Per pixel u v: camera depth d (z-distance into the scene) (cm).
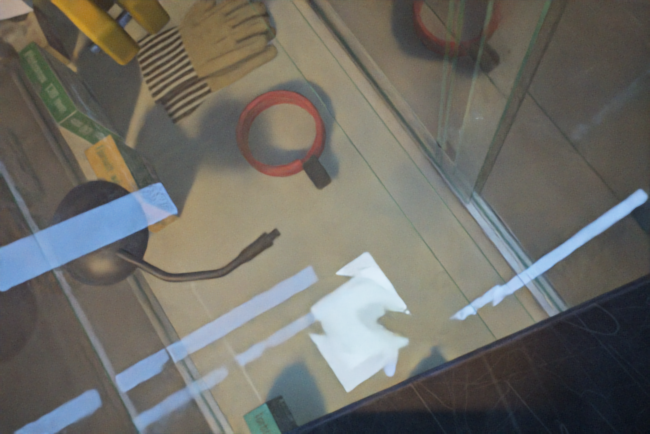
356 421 14.4
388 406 14.3
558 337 14.1
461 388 14.2
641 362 13.7
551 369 14.0
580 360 13.9
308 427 14.5
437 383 14.3
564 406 13.8
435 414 14.2
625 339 13.9
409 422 14.2
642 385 13.6
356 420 14.4
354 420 14.4
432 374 14.4
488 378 14.2
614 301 14.1
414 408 14.3
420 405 14.2
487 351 14.3
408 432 14.2
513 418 13.9
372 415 14.4
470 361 14.3
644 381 13.7
